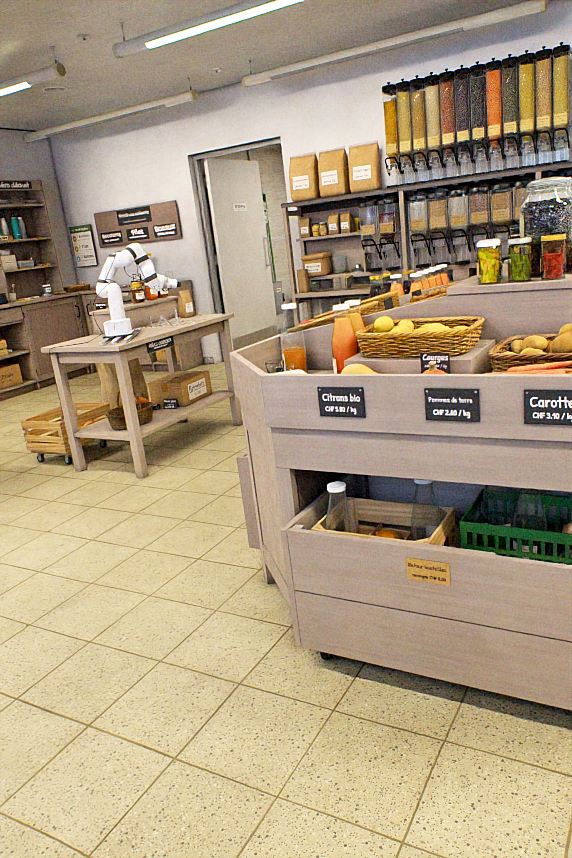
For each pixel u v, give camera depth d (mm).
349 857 1347
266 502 2180
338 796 1494
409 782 1508
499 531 1749
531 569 1499
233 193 6894
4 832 1504
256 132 5960
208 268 6739
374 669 1904
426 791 1479
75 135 6958
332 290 5785
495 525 1751
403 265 5345
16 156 6806
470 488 2051
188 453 4076
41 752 1736
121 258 3712
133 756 1685
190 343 6808
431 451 1653
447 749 1589
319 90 5571
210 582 2500
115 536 3007
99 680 2002
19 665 2125
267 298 7557
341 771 1561
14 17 3715
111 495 3523
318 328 2385
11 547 3022
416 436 1661
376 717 1718
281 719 1752
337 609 1808
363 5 4221
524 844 1330
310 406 1772
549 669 1552
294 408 1799
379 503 1992
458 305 2117
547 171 4835
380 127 5420
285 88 5708
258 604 2312
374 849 1357
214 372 6502
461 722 1667
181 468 3817
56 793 1597
